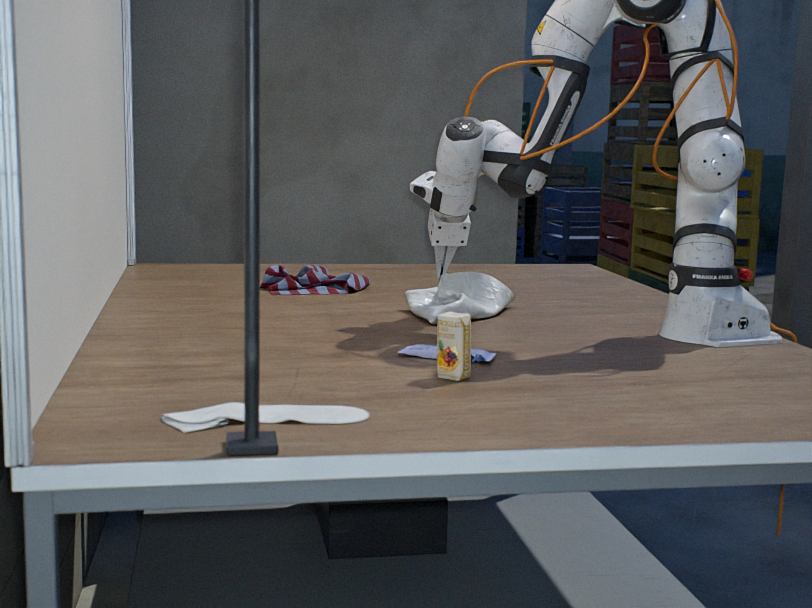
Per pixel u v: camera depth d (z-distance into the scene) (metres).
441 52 3.587
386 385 1.556
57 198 1.515
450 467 1.252
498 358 1.756
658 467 1.314
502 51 3.618
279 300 2.265
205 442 1.261
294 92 3.535
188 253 3.576
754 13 10.375
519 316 2.149
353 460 1.228
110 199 2.297
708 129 1.832
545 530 2.621
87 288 1.866
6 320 1.129
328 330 1.954
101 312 2.075
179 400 1.445
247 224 1.190
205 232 3.572
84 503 1.190
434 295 2.177
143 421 1.342
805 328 5.200
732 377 1.665
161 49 3.446
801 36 5.234
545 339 1.923
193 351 1.750
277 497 1.230
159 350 1.751
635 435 1.336
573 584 2.317
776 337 1.953
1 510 1.829
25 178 1.259
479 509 2.752
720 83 1.855
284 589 2.255
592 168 10.398
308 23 3.502
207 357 1.709
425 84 3.598
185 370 1.617
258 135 1.176
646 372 1.684
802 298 5.227
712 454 1.313
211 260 3.592
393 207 3.656
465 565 2.401
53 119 1.485
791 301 5.324
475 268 2.851
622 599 2.251
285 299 2.280
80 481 1.174
